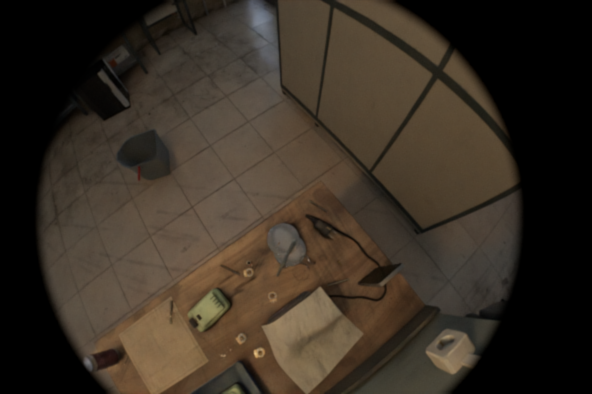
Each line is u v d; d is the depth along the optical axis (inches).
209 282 25.13
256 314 23.88
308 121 72.35
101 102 70.74
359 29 35.07
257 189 66.08
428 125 36.41
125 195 68.01
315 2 38.01
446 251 57.77
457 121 31.02
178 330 23.65
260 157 69.22
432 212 48.62
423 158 41.99
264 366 22.27
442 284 55.29
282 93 76.55
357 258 25.08
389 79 37.31
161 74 83.96
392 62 34.42
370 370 19.58
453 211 42.70
